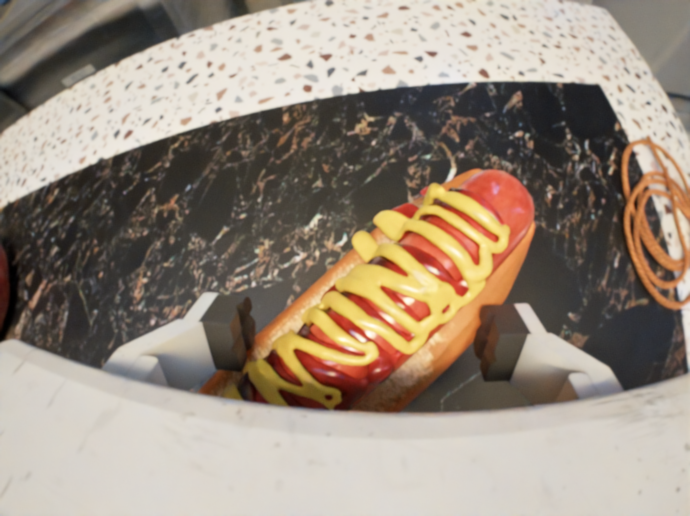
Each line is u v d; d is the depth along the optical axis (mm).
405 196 301
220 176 321
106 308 295
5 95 408
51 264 315
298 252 295
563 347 71
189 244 305
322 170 313
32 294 307
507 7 370
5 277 288
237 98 349
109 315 293
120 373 61
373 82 340
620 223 278
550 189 293
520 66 337
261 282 290
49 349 287
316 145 321
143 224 315
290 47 365
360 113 327
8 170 376
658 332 245
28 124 398
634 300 257
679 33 717
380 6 377
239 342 92
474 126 316
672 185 271
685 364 230
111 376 52
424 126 319
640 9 874
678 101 1128
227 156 326
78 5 300
